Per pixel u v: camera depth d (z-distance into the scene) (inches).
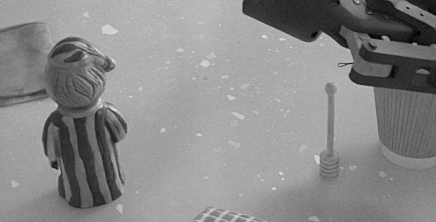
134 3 48.98
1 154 39.70
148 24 47.28
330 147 36.75
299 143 39.40
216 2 48.66
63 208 36.89
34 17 48.40
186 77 43.51
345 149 38.95
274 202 36.64
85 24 47.59
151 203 36.91
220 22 47.11
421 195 36.52
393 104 35.85
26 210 36.88
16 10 49.07
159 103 42.03
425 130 36.14
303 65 43.85
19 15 48.65
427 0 22.44
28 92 42.76
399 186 37.00
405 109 35.69
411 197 36.46
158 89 42.87
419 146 36.81
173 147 39.57
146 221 36.12
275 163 38.46
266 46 45.23
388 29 21.54
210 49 45.24
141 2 49.02
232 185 37.53
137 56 45.06
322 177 37.49
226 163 38.61
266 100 41.85
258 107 41.47
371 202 36.36
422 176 37.39
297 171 38.01
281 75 43.29
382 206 36.15
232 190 37.30
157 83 43.24
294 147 39.21
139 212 36.54
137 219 36.23
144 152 39.39
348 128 40.03
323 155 37.11
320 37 45.65
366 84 21.08
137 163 38.86
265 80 43.04
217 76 43.46
